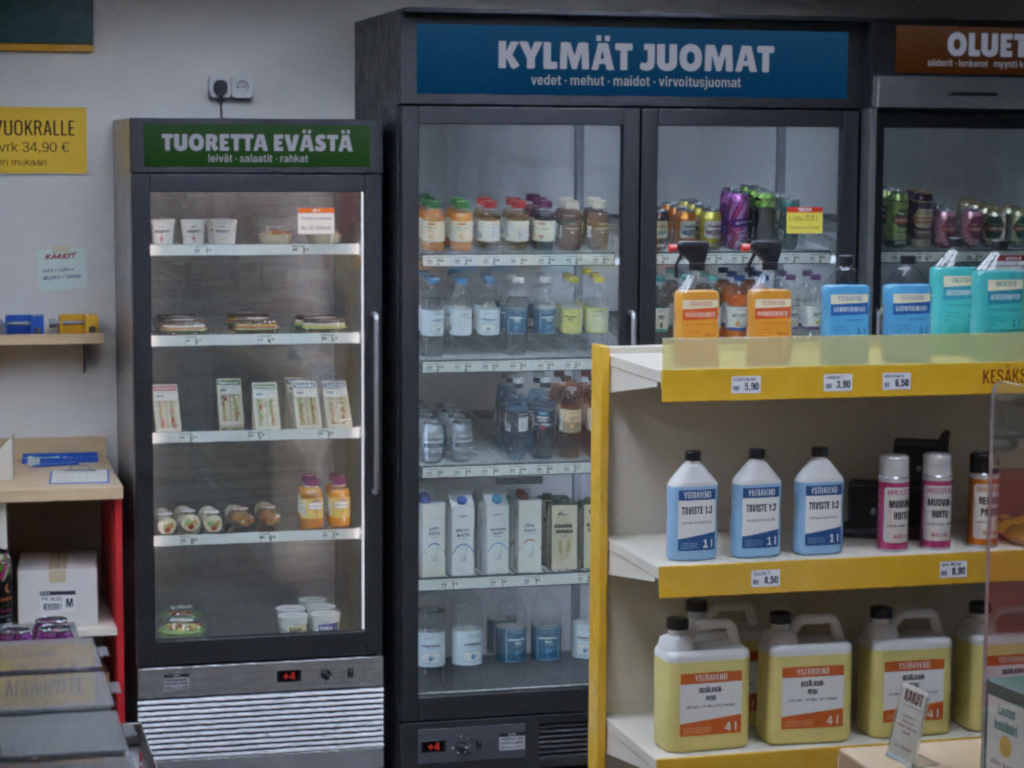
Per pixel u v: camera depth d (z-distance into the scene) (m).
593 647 4.818
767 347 4.523
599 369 4.727
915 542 4.737
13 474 6.100
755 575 4.481
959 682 4.749
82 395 6.545
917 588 5.006
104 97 6.467
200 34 6.518
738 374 4.426
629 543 4.708
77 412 6.546
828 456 4.915
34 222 6.455
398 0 6.657
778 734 4.586
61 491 5.944
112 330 6.546
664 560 4.516
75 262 6.494
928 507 4.641
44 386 6.514
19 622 6.056
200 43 6.521
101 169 6.488
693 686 4.521
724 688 4.542
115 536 6.026
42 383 6.511
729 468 4.859
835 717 4.610
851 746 4.579
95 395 6.554
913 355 4.583
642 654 4.854
